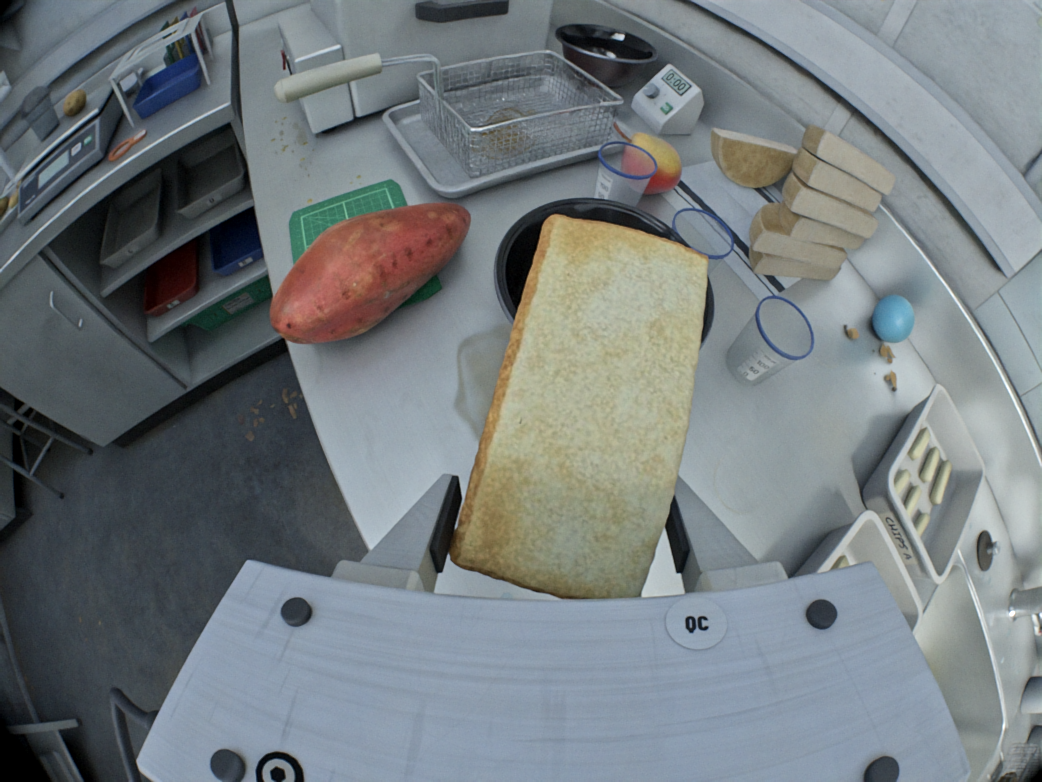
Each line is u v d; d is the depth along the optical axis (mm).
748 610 59
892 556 249
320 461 1142
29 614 577
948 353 373
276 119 486
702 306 126
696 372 362
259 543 1003
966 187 267
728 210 469
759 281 423
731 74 487
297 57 349
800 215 351
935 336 385
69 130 365
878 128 358
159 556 906
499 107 516
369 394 320
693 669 51
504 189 439
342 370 326
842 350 398
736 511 308
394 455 302
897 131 316
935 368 398
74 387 672
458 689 50
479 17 391
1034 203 191
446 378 334
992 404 322
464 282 377
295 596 63
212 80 565
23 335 455
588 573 107
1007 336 295
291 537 1029
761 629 55
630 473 111
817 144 299
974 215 273
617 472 111
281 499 1073
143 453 1039
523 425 116
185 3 568
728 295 408
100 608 748
